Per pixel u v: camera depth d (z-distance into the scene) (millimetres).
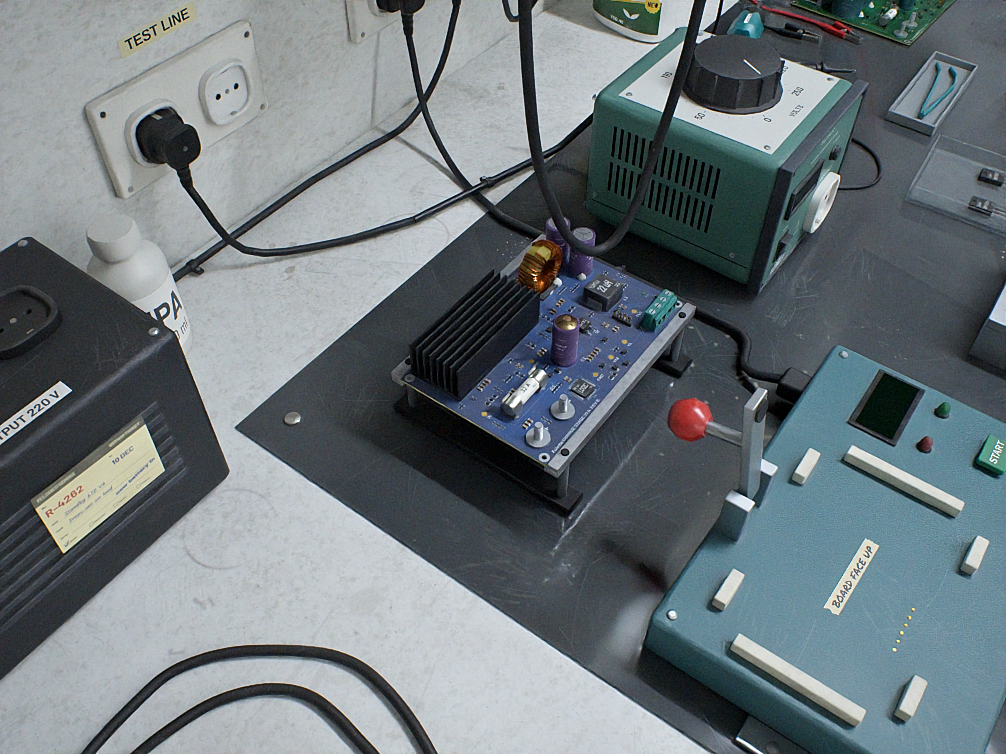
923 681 479
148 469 541
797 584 528
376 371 688
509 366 622
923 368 690
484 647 545
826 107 694
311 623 555
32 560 498
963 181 845
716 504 609
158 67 659
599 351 631
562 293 669
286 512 608
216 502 613
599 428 652
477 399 603
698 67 682
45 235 652
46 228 650
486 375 617
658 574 575
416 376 615
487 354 602
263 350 705
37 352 501
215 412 664
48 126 614
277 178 826
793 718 484
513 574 575
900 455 589
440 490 617
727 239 712
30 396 480
